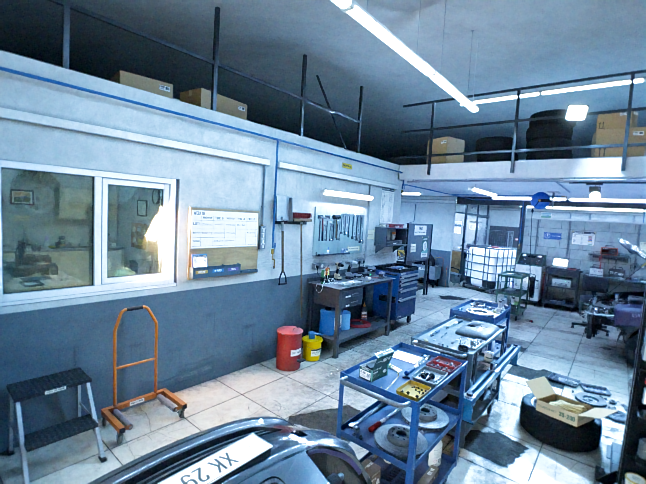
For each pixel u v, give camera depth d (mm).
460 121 8922
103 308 2918
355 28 4745
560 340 5792
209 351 3744
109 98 2800
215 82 3515
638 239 7415
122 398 3102
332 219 5074
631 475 2177
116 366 3039
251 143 3898
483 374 3083
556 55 5135
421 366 2394
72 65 5337
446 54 5361
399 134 10735
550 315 7415
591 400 3775
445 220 9929
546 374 4427
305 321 4869
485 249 9485
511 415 3417
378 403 2541
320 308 5089
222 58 5659
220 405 3308
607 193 6508
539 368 4596
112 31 4177
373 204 5884
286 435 1395
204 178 3509
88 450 2576
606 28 4333
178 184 3334
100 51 4833
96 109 2739
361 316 5548
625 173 4420
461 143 6298
